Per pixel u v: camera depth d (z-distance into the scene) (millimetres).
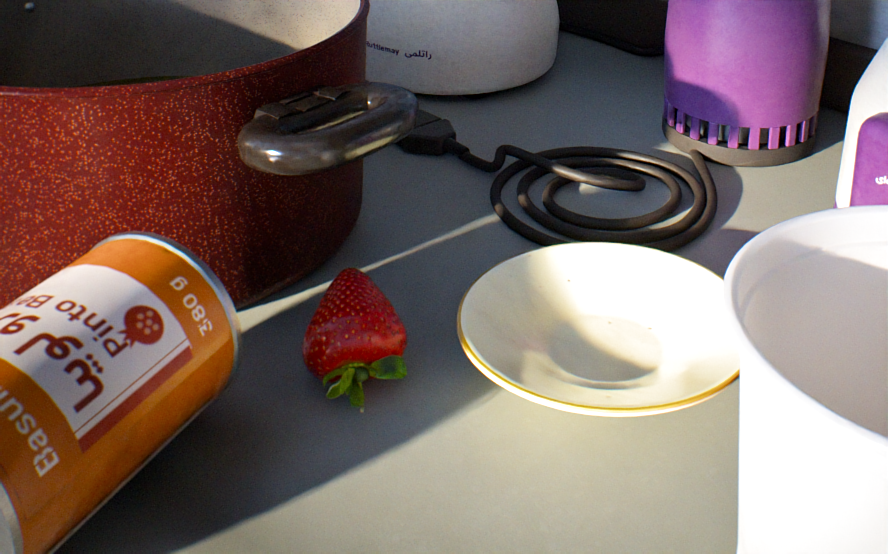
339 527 379
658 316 494
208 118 457
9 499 315
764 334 373
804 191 634
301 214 506
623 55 840
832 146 695
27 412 331
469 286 489
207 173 464
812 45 649
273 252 498
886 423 409
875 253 395
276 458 410
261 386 449
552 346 474
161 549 367
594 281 511
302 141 439
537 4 753
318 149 438
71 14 626
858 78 733
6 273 460
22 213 449
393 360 441
